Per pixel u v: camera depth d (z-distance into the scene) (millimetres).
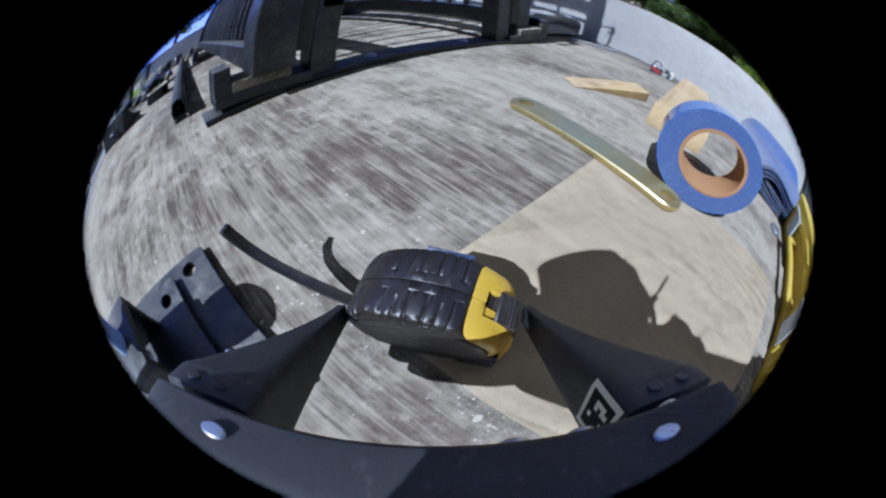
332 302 180
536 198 247
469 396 150
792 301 142
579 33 835
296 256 197
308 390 80
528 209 237
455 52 475
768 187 297
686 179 247
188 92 405
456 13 584
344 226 216
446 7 579
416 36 554
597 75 490
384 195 237
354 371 154
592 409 61
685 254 223
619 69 573
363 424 133
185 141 280
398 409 142
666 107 339
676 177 254
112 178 236
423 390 151
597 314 186
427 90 354
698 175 260
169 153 265
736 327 174
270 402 55
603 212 243
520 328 178
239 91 289
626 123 360
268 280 184
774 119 393
